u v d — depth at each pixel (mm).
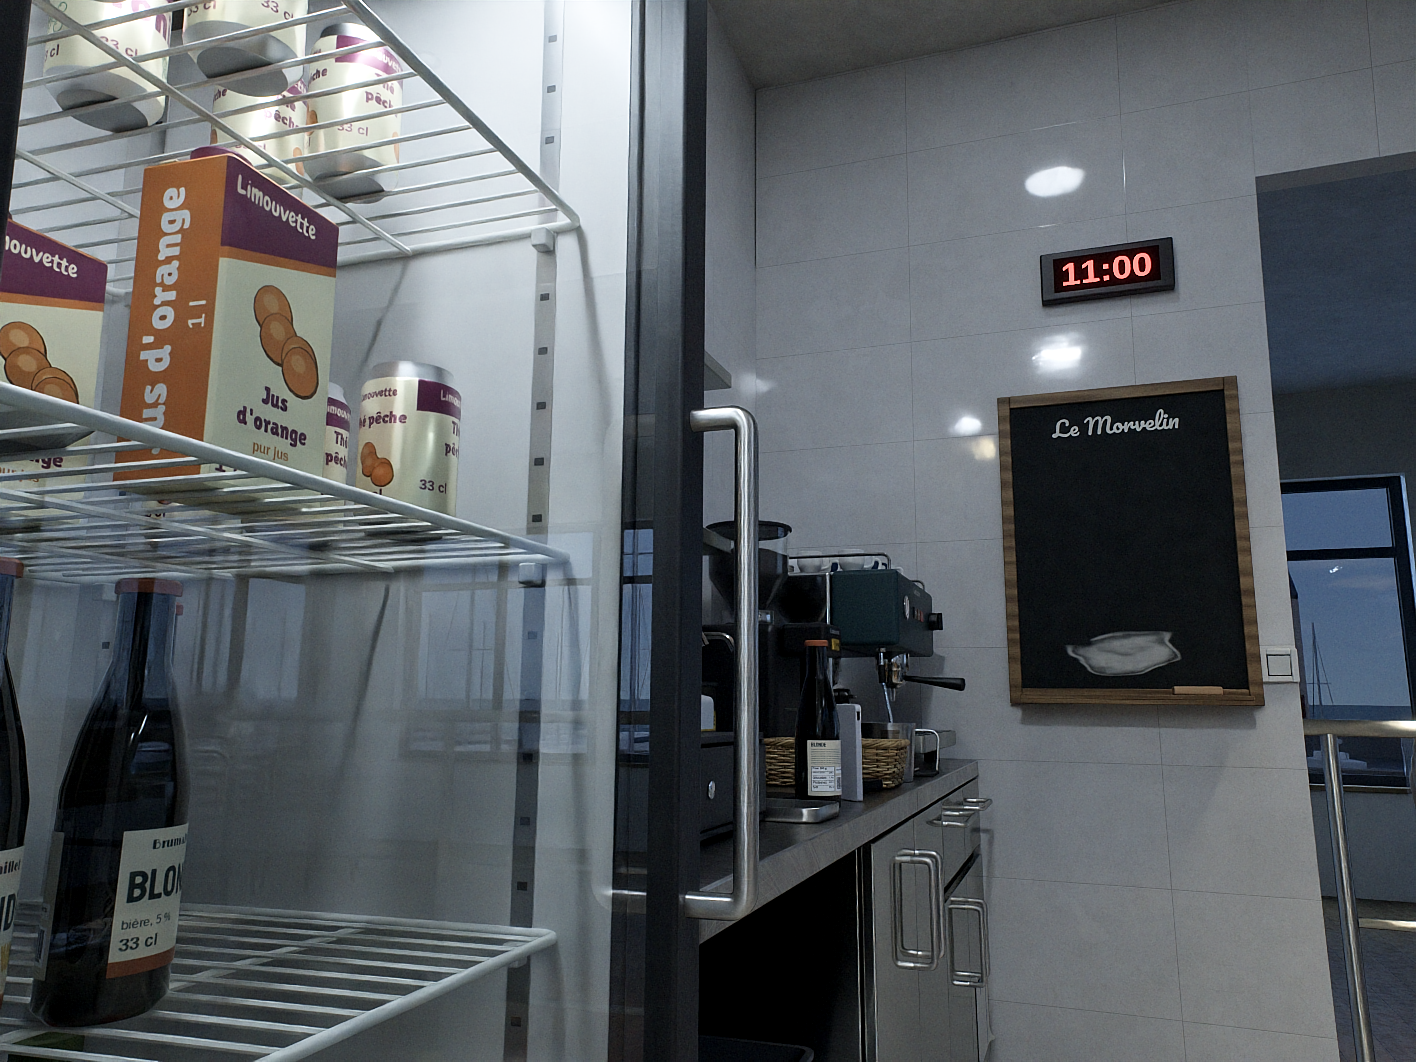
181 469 543
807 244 3197
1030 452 2853
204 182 571
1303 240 4425
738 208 3109
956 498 2914
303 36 651
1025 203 2989
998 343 2947
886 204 3131
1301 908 2487
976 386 2948
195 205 571
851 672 2469
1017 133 3032
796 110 3286
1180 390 2742
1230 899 2537
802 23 3029
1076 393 2829
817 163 3231
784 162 3270
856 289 3118
